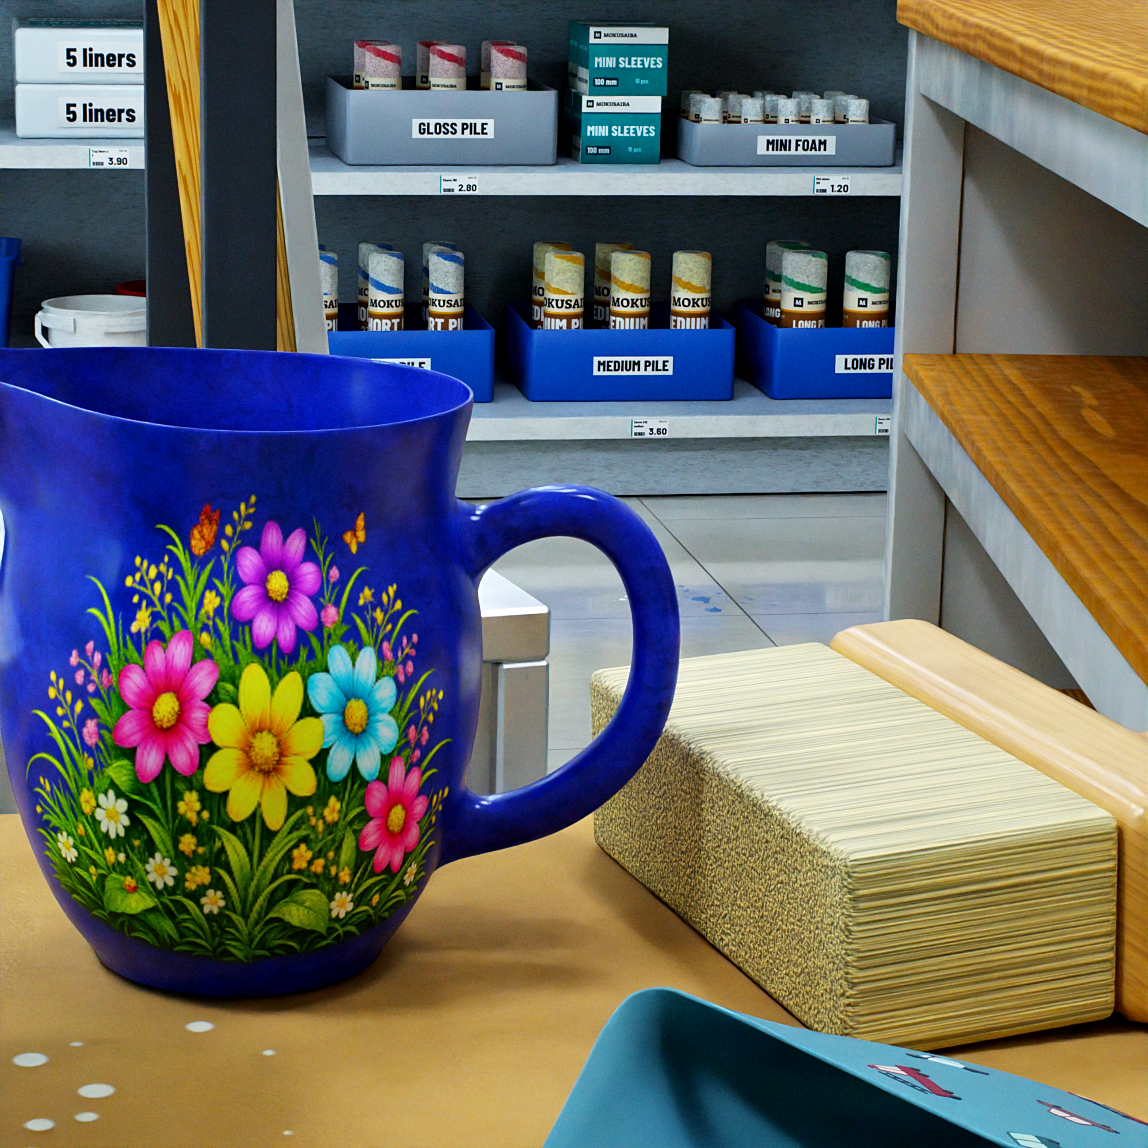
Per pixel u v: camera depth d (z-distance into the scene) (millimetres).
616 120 4941
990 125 2371
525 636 895
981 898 596
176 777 591
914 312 2807
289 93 1750
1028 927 601
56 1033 604
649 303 5022
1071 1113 508
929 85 2701
